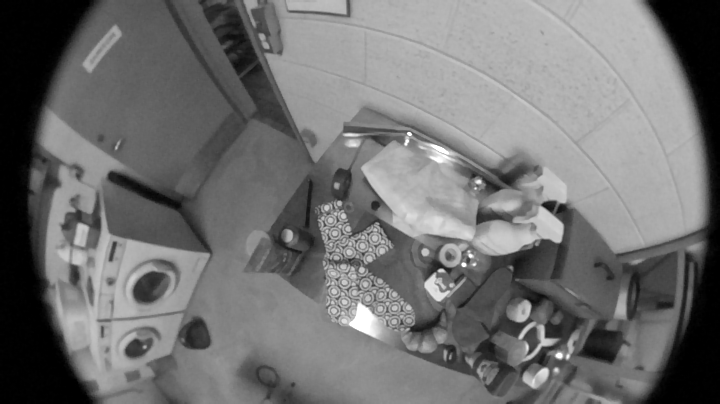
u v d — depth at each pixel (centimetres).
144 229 71.6
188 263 105.9
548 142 34.4
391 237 51.0
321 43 46.8
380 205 53.7
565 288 30.3
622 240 29.8
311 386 102.8
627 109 12.2
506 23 20.1
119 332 37.1
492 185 54.5
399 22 31.8
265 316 119.3
